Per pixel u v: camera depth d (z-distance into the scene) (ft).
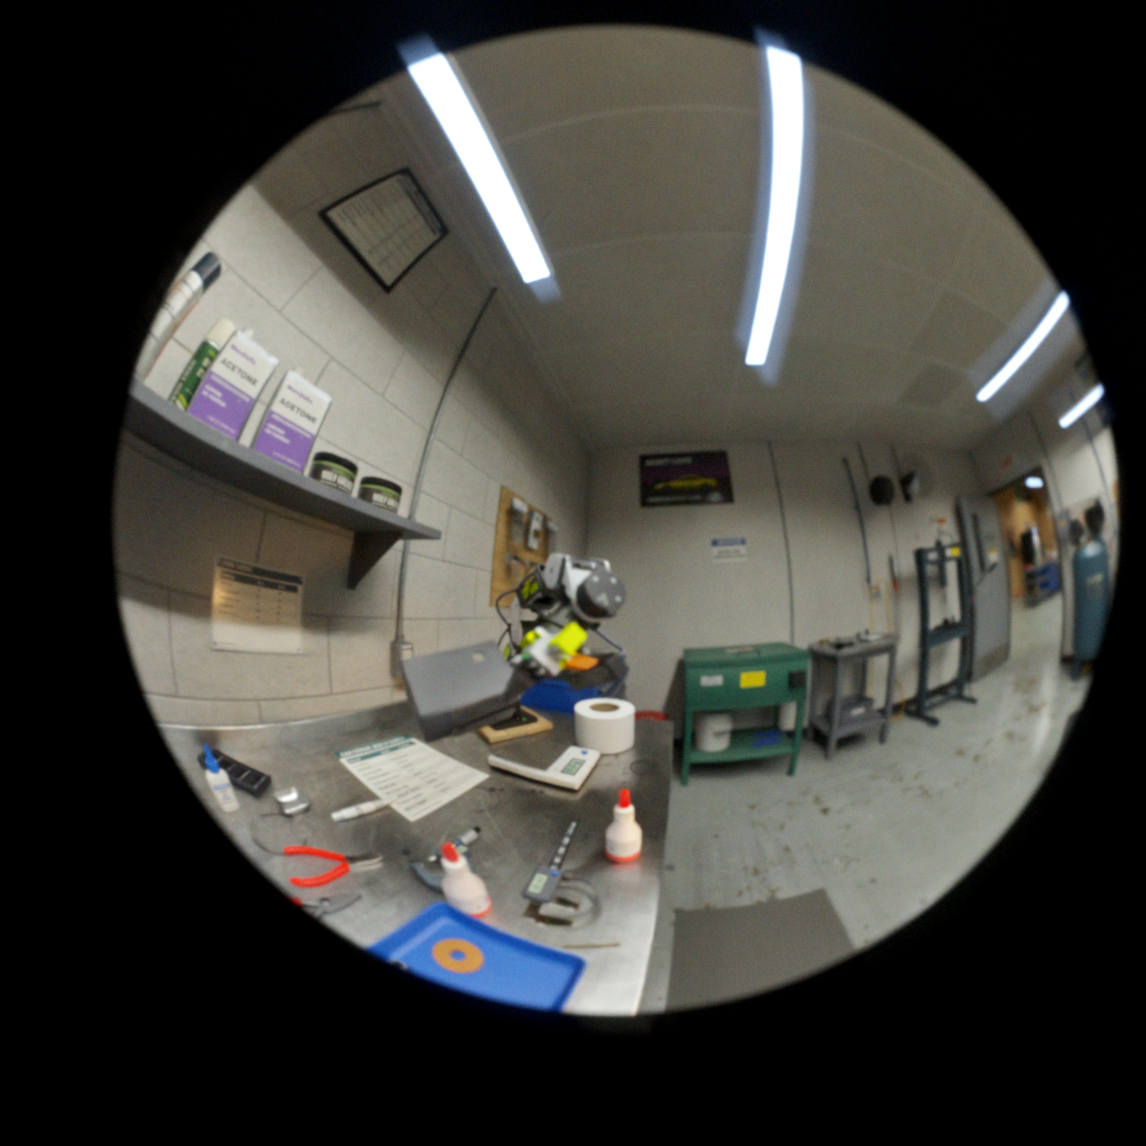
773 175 1.450
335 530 1.631
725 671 5.052
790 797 3.251
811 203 1.734
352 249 1.128
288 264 0.640
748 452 8.236
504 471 4.323
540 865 0.613
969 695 3.323
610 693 3.766
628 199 2.255
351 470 1.325
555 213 2.429
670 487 8.406
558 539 6.420
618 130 1.238
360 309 1.531
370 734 1.366
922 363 3.695
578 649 1.247
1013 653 3.258
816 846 1.751
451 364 2.964
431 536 1.885
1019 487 10.959
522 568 4.676
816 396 5.824
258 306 0.582
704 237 2.740
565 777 1.369
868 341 3.805
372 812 0.617
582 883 0.546
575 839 0.850
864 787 2.632
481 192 1.236
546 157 1.568
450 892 0.290
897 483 6.851
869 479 7.084
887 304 2.823
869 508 6.924
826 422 6.790
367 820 0.544
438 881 0.359
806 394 5.844
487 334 3.635
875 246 1.915
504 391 4.259
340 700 1.354
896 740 3.590
